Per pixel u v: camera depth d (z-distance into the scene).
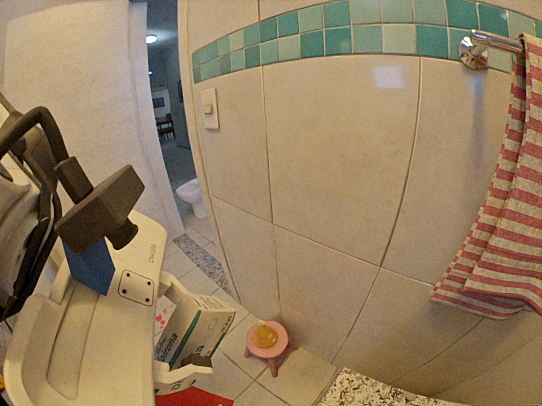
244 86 0.421
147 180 1.329
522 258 0.113
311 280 0.537
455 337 0.282
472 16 0.119
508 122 0.124
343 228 0.400
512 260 0.124
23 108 0.434
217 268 1.368
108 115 0.965
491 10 0.093
